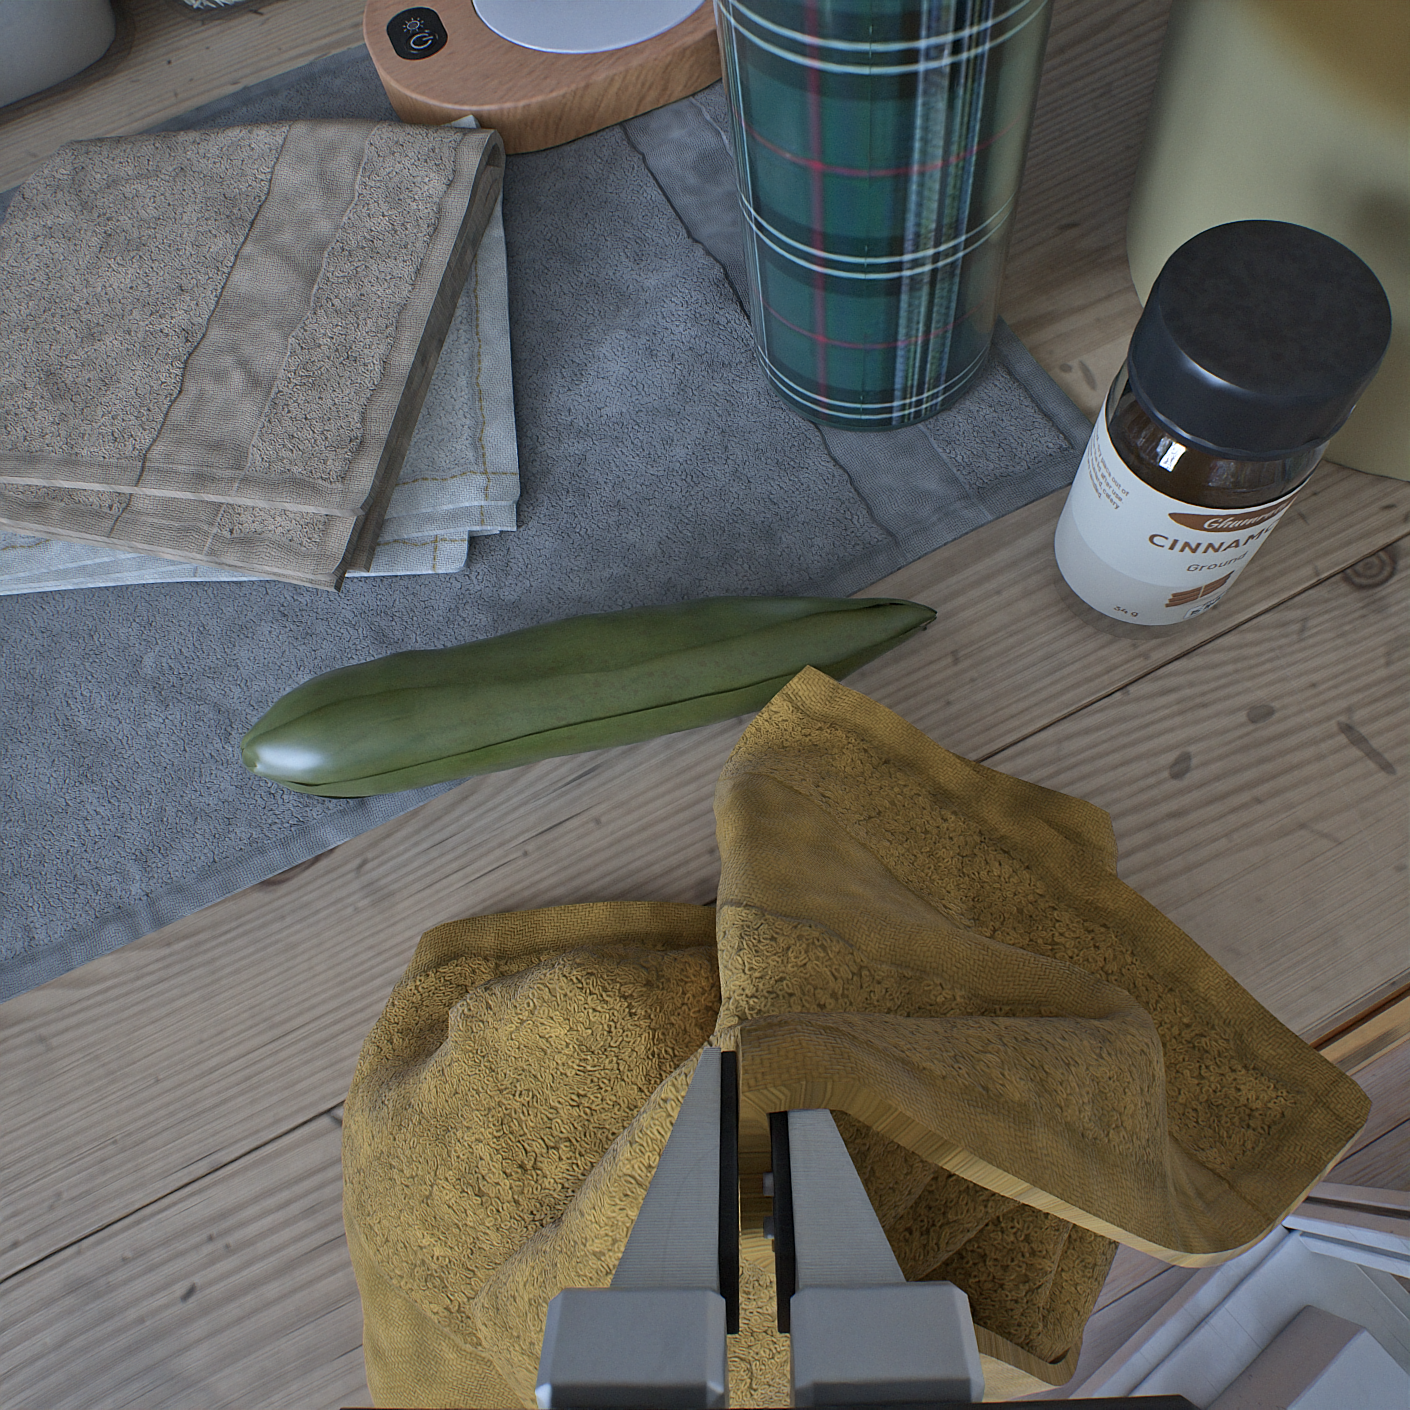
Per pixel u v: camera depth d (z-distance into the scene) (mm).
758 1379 170
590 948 214
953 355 286
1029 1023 173
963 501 301
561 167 363
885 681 286
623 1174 157
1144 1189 162
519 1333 181
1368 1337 742
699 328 325
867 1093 131
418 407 319
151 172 350
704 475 313
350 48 401
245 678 302
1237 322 194
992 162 230
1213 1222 185
